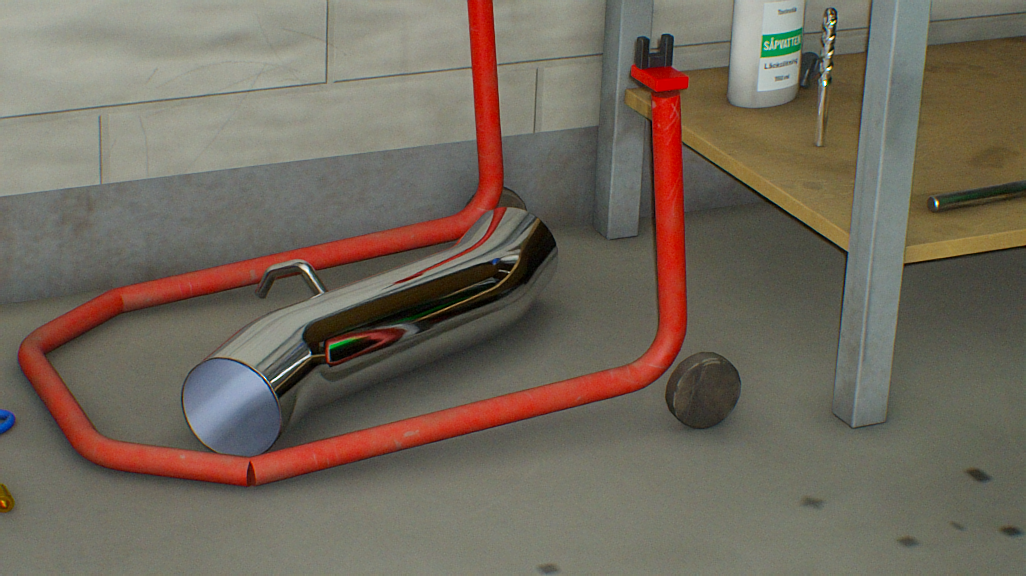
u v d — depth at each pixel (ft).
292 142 8.758
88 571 6.846
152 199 8.606
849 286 7.789
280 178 8.790
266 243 8.862
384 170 8.958
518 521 7.229
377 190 8.976
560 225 9.369
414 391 8.008
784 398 8.077
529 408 7.635
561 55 9.097
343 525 7.161
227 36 8.500
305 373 7.548
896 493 7.488
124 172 8.522
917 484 7.548
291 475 7.360
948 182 8.301
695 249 9.238
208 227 8.739
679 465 7.603
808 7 9.487
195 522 7.136
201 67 8.501
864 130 7.594
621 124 9.114
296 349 7.562
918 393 8.154
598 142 9.242
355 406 7.888
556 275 8.950
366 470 7.485
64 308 8.494
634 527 7.225
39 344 8.028
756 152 8.489
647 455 7.657
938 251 7.808
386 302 7.889
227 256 8.814
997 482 7.581
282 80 8.652
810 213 8.008
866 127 7.581
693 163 9.525
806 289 8.930
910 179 7.610
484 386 8.066
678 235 7.634
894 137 7.523
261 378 7.889
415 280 8.017
